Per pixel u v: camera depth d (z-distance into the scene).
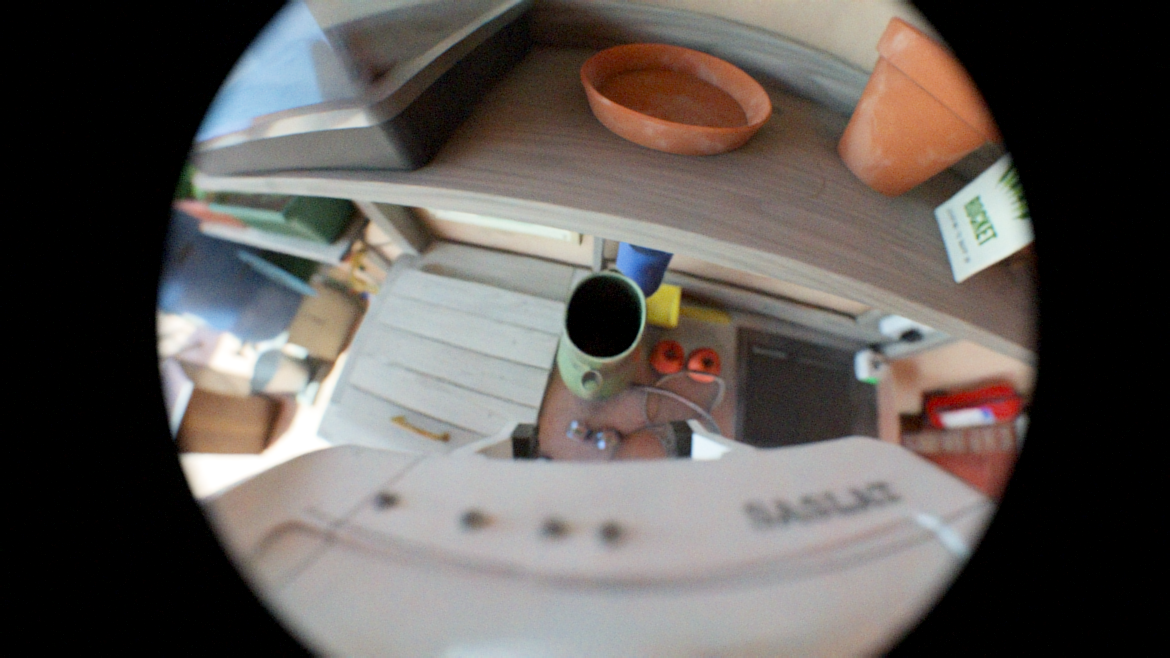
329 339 1.341
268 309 0.938
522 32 0.189
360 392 0.504
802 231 0.139
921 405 0.857
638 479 0.065
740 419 0.526
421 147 0.136
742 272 0.549
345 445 0.073
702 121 0.166
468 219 0.584
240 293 0.793
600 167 0.151
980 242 0.117
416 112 0.121
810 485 0.055
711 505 0.054
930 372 0.720
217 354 1.353
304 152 0.130
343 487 0.053
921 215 0.157
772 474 0.062
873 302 0.138
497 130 0.164
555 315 0.587
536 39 0.223
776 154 0.166
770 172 0.158
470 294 0.601
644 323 0.307
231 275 0.741
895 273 0.132
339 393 0.517
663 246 0.148
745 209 0.142
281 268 0.755
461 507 0.053
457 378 0.527
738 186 0.150
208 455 0.809
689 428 0.112
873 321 0.510
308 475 0.054
